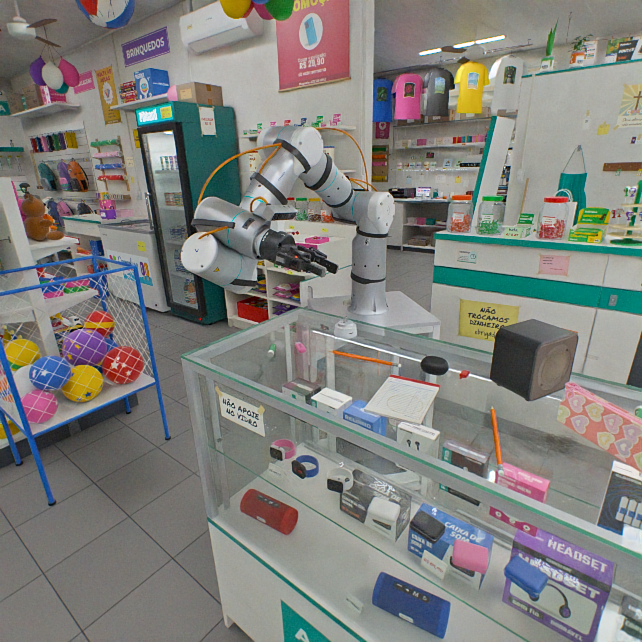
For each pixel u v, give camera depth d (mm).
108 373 2056
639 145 3203
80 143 5703
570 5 4166
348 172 3192
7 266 2210
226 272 994
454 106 6676
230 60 3602
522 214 2074
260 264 3455
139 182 5097
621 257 1709
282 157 1057
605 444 634
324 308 1565
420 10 4184
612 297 1768
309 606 978
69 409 1938
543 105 3512
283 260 849
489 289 2091
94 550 1649
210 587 1490
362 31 2791
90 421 2445
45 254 2113
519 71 5559
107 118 5121
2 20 4126
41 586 1511
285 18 2476
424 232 7562
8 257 2149
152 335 3800
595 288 1799
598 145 3360
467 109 5948
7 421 2184
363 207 1364
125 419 2518
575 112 3390
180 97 3481
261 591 1117
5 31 4442
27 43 4868
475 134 6554
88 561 1603
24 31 3385
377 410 746
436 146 6741
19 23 3353
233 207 951
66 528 1755
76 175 5647
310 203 3516
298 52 3141
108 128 5176
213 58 3720
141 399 2735
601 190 3435
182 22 3555
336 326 1086
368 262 1424
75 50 5121
